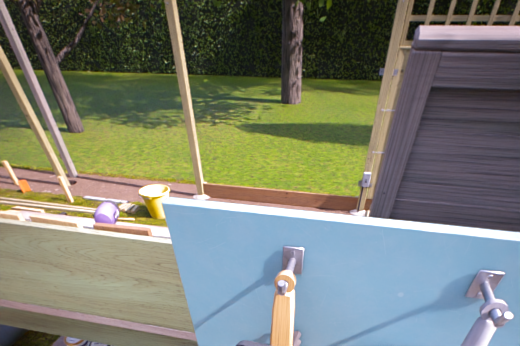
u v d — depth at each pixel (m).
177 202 0.401
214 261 0.450
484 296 0.361
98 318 1.006
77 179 4.202
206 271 0.467
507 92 0.440
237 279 0.464
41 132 3.595
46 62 5.100
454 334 0.442
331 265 0.409
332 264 0.408
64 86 5.400
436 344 0.463
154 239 0.737
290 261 0.405
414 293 0.410
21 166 4.551
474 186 0.557
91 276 0.870
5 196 3.807
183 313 0.891
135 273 0.821
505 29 0.395
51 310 1.036
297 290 0.452
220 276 0.467
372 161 3.078
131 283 0.853
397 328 0.459
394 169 0.546
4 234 0.831
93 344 1.665
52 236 0.796
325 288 0.438
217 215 0.396
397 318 0.446
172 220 0.417
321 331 0.500
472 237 0.343
